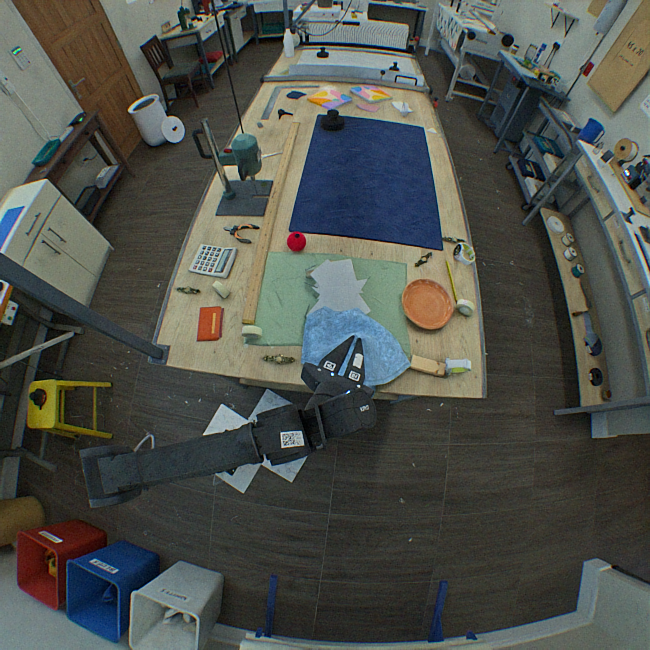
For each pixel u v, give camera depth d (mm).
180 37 2097
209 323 790
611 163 1090
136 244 1977
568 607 1000
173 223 2026
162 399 1582
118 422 1528
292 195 952
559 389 1537
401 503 1371
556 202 1907
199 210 944
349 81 1250
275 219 916
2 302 1000
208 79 2681
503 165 2256
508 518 1288
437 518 1328
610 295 1397
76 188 1823
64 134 1394
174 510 1359
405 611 1130
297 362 757
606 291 1436
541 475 1359
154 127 2151
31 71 1022
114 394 1589
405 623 1099
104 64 1603
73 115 1524
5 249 996
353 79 1234
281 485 1423
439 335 774
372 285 827
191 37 2137
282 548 1297
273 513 1368
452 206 935
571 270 1561
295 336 780
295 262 857
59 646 590
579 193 1640
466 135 2405
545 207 1886
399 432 1507
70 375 1629
